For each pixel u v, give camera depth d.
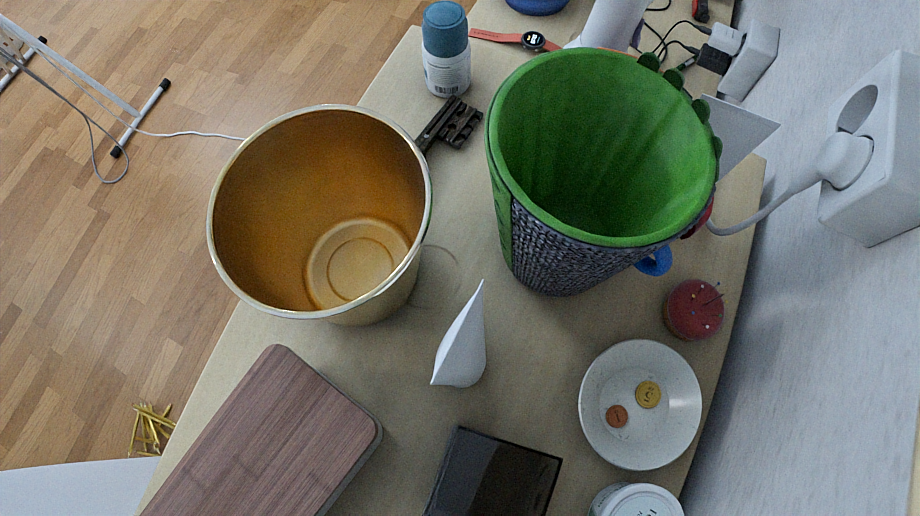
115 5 1.735
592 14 0.331
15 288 1.330
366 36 1.573
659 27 0.816
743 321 0.424
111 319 1.284
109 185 1.435
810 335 0.303
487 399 0.395
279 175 0.356
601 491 0.363
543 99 0.317
